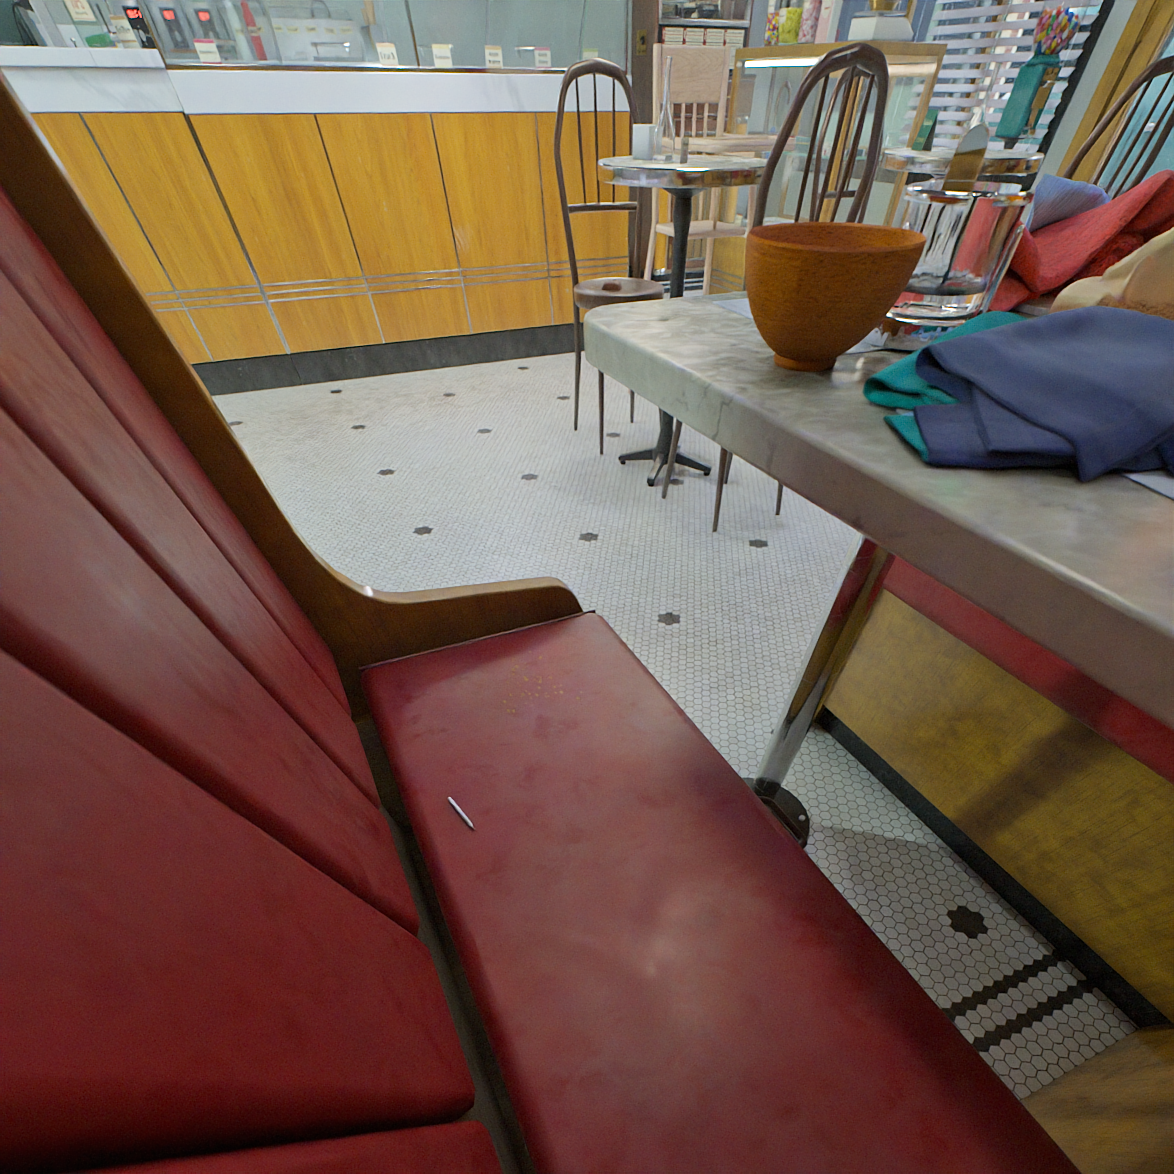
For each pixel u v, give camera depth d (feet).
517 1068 1.196
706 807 1.622
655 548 5.614
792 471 0.925
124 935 0.406
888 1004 1.274
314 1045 0.585
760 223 3.811
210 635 0.865
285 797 0.844
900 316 1.100
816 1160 1.088
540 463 6.878
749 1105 1.147
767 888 1.459
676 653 4.571
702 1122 1.128
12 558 0.489
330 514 6.042
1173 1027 2.515
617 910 1.418
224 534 1.252
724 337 1.201
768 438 0.942
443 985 2.218
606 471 6.740
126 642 0.609
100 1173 0.323
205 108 6.300
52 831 0.388
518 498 6.290
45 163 0.958
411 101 6.837
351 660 2.028
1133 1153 1.618
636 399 8.305
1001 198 0.945
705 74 5.926
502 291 8.677
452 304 8.563
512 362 9.407
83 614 0.554
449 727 1.822
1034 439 0.758
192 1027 0.428
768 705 4.188
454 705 1.887
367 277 7.942
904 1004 1.275
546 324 9.256
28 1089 0.296
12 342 0.690
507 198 7.864
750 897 1.442
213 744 0.694
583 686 1.949
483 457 6.985
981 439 0.783
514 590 2.068
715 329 1.241
